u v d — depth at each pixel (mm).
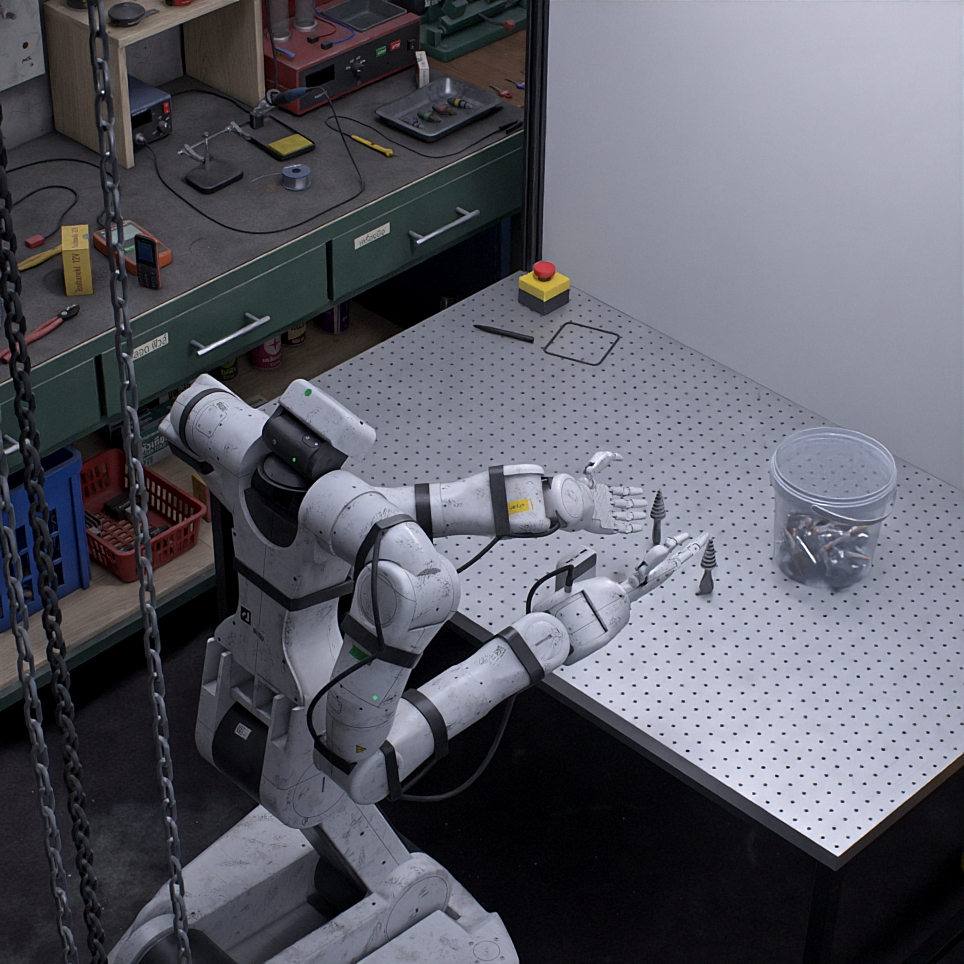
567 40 4144
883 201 3777
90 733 4478
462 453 4001
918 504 3902
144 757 4428
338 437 3013
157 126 4551
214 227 4321
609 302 4374
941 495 3923
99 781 4374
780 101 3843
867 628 3646
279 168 4500
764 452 4014
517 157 4656
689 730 3456
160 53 4756
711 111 3967
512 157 4645
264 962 3581
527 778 4398
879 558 3786
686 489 3927
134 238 4099
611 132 4168
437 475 3950
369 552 2954
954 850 4255
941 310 3790
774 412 4109
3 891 4143
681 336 4272
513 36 5103
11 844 4237
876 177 3765
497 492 3397
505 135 4616
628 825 4302
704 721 3472
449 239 4615
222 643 3265
